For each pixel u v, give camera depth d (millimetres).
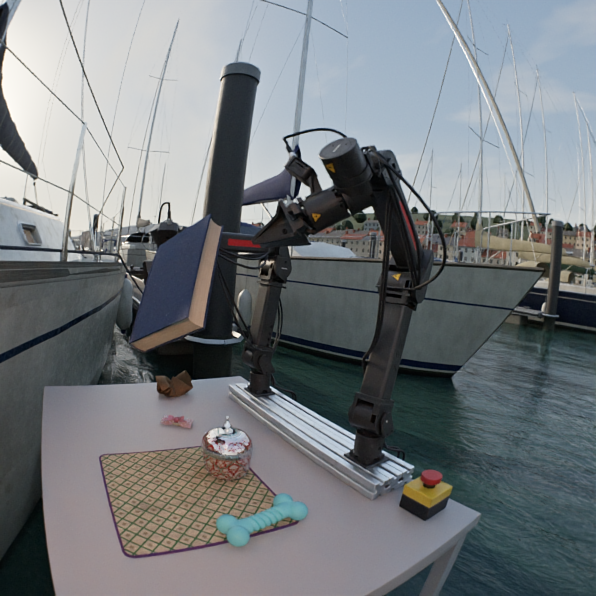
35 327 1049
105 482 579
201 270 629
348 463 721
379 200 644
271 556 471
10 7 1991
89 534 427
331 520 578
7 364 885
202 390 1173
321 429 883
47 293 1091
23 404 1038
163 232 774
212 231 694
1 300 784
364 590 401
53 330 1215
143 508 533
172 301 600
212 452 649
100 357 2272
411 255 644
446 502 604
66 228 1310
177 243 708
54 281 1138
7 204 1849
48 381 1249
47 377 1233
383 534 538
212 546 476
